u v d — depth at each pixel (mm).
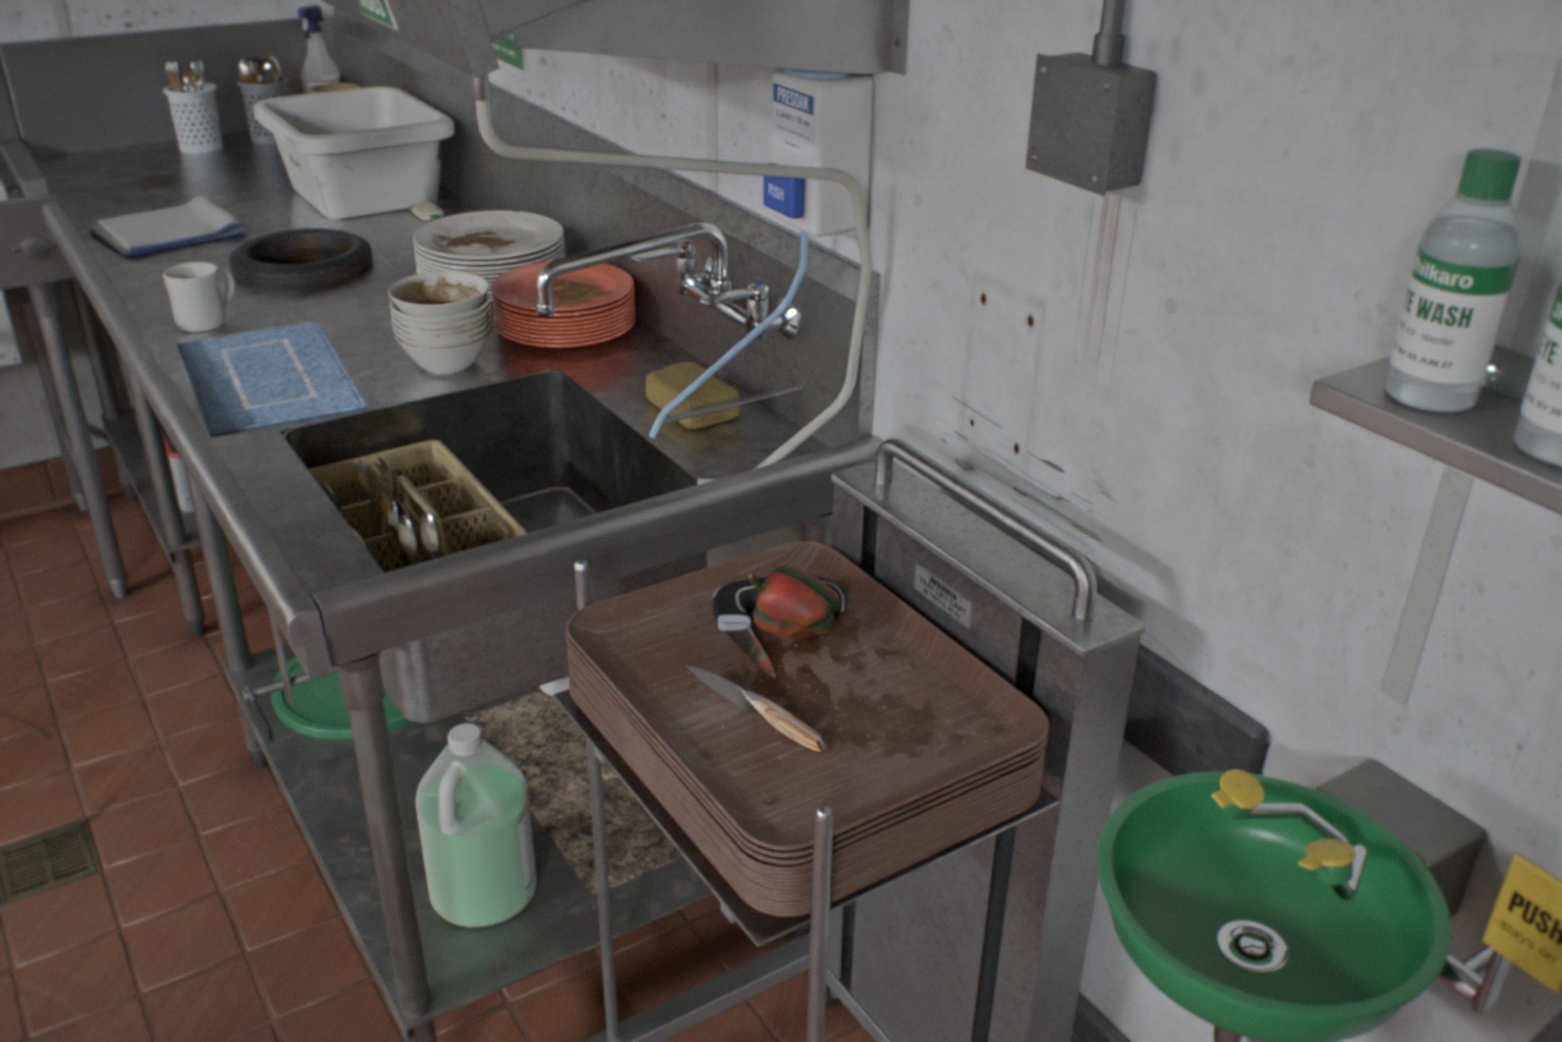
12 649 2999
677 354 2212
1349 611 1274
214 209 2748
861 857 1280
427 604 1556
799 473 1781
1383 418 1063
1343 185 1165
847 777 1334
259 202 2892
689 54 1484
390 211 2849
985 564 1486
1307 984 1150
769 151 1908
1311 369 1240
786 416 2009
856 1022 2158
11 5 3045
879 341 1802
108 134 3236
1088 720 1411
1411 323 1043
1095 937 1739
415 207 2830
